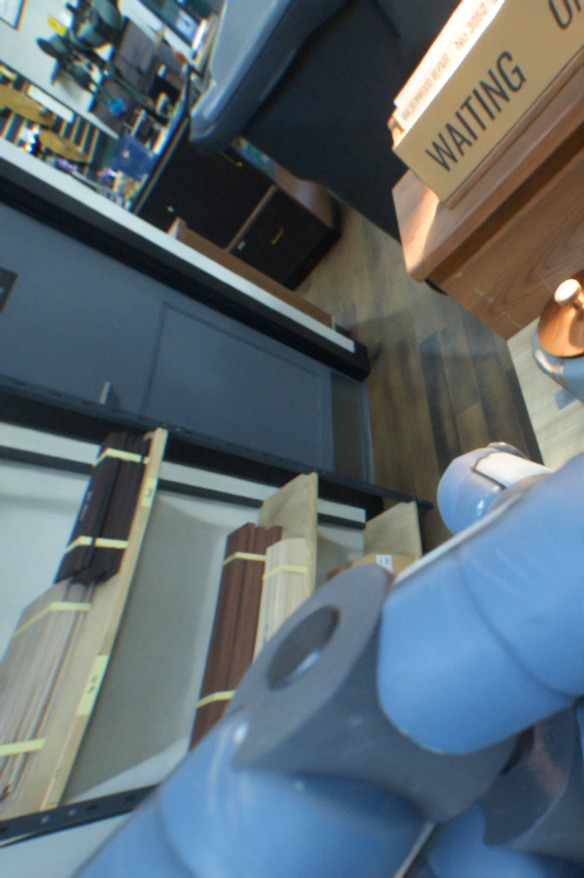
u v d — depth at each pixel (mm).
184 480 1710
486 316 669
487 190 505
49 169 2011
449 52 469
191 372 2061
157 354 1995
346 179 1855
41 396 1221
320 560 1938
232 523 1752
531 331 689
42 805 914
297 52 1502
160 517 1595
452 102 462
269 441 2161
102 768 1248
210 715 1272
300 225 3580
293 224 3568
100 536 1167
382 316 2957
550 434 603
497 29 430
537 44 442
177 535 1603
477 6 450
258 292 2496
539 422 622
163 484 1609
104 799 962
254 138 1750
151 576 1496
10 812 984
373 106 1610
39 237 1910
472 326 2334
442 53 470
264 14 1421
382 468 2442
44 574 1339
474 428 2085
